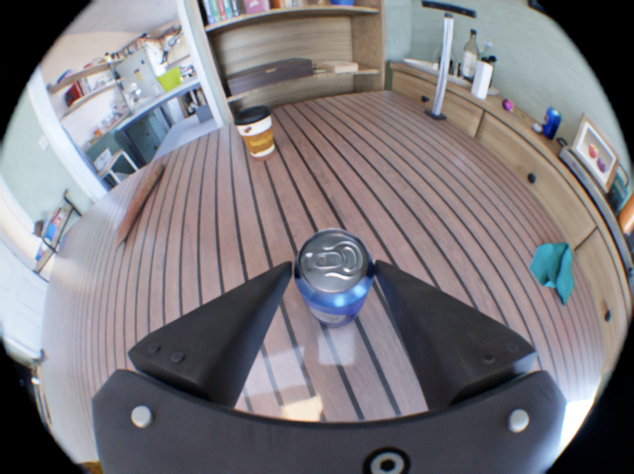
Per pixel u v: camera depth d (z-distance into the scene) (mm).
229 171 435
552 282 183
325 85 962
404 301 86
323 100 641
